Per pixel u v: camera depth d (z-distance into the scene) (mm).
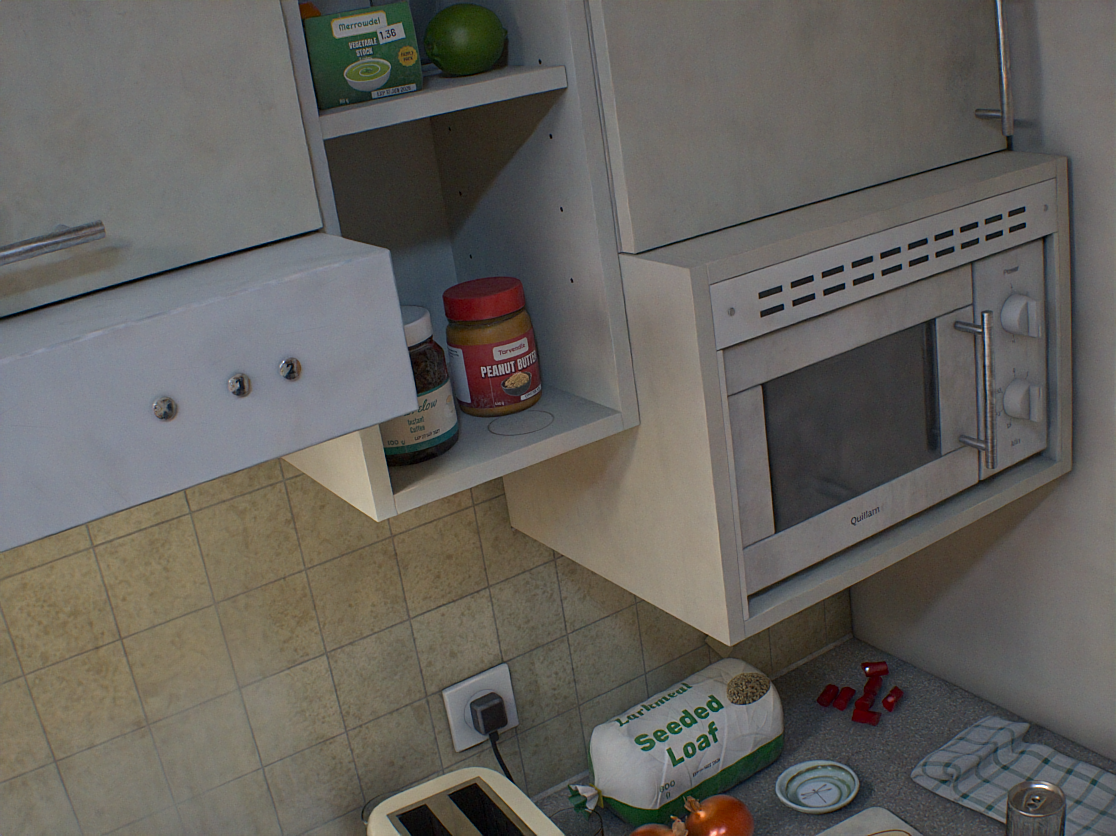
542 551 1487
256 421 824
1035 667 1528
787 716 1655
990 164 1262
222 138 879
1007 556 1516
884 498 1234
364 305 847
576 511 1315
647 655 1611
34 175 815
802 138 1161
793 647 1753
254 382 817
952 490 1288
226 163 884
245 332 806
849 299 1133
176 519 1240
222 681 1305
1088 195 1263
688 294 1040
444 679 1453
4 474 743
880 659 1746
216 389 804
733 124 1115
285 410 833
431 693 1448
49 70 804
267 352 817
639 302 1103
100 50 819
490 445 1113
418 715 1445
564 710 1559
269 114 893
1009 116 1244
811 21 1136
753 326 1079
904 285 1184
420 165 1284
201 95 863
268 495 1287
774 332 1108
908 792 1471
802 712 1658
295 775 1376
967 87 1264
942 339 1229
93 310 812
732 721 1492
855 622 1805
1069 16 1211
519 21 1086
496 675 1480
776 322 1092
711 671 1555
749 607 1175
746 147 1128
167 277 872
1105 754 1467
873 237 1133
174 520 1239
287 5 900
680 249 1092
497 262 1251
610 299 1111
